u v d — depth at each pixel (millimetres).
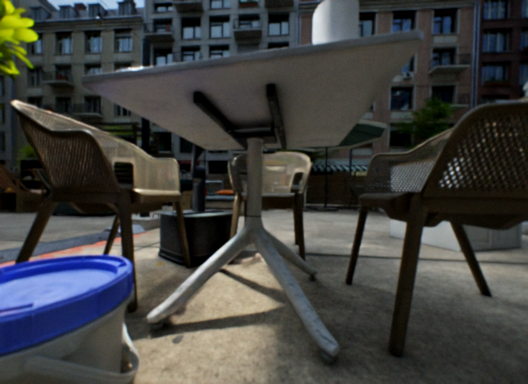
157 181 1234
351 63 427
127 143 1295
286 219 3622
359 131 5751
